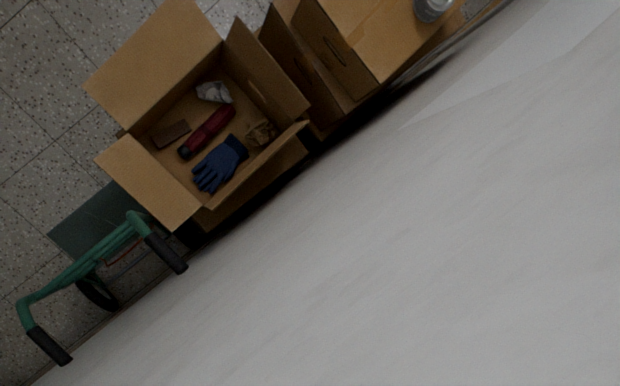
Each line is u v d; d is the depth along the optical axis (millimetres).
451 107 808
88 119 1946
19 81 1869
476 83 829
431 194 477
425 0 1249
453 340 242
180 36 1419
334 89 1512
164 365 653
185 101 1673
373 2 1281
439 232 378
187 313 896
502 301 242
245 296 676
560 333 196
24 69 1863
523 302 230
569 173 311
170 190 1536
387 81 1537
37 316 2129
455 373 219
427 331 267
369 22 1292
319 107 1655
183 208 1553
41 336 1127
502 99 607
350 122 2086
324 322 385
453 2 1259
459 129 631
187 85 1582
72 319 2162
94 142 1973
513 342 211
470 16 2126
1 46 1835
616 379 161
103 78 1404
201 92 1626
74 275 1530
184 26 1413
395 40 1318
